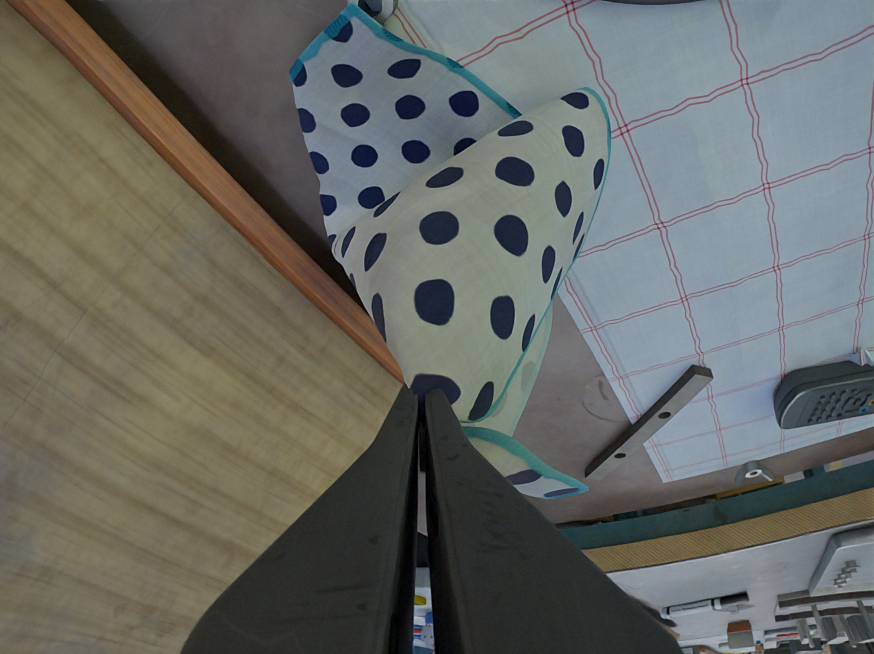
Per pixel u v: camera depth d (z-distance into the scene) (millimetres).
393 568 51
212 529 212
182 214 189
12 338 144
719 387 293
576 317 257
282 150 197
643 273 229
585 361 286
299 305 235
